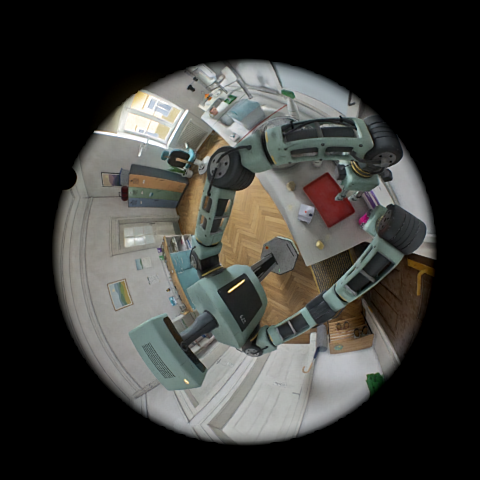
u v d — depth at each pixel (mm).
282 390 688
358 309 852
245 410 467
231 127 558
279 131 94
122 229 1670
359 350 493
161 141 1244
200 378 110
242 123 425
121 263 1397
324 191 387
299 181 448
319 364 708
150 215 2319
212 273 339
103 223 1120
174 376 94
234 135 547
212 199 213
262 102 331
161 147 1284
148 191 1856
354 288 151
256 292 419
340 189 323
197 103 694
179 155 1291
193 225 2689
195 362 139
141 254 1877
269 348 278
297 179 451
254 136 113
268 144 111
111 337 620
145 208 2235
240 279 398
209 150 1856
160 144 1257
